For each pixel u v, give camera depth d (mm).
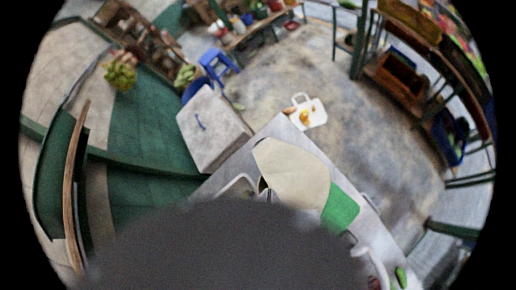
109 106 508
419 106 783
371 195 962
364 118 1152
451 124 533
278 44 1794
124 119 591
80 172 169
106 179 320
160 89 1351
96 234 167
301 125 1359
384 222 834
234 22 1344
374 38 1018
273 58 1739
